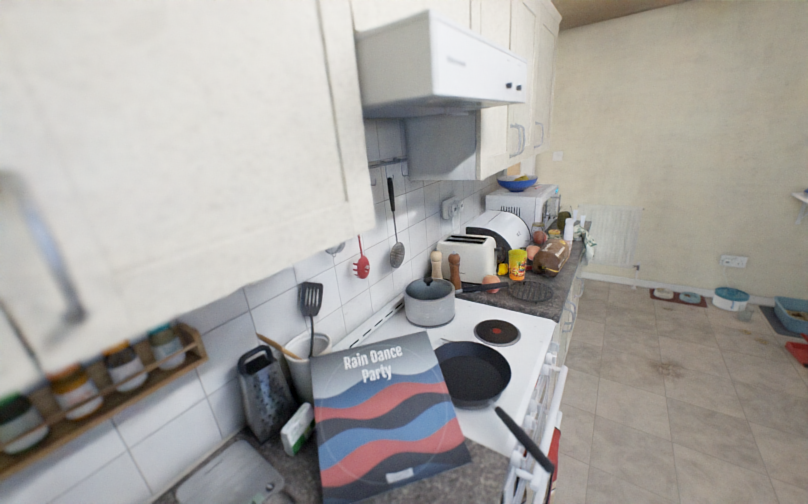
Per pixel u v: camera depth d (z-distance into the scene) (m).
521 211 1.892
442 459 0.667
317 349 0.914
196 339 0.623
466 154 1.139
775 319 2.390
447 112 0.769
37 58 0.267
